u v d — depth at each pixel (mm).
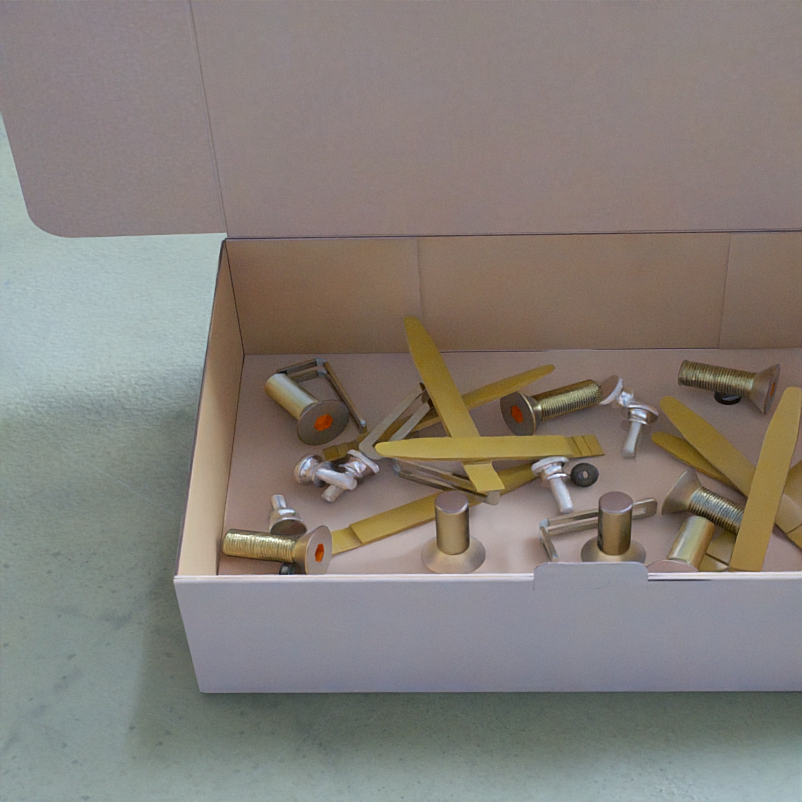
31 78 977
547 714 950
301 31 954
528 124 995
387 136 1003
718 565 1007
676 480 1051
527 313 1101
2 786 934
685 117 989
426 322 1109
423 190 1031
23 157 1016
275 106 990
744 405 1088
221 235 1209
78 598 1013
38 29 954
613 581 885
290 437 1085
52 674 979
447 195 1033
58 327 1157
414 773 930
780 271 1069
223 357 1052
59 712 963
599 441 1073
